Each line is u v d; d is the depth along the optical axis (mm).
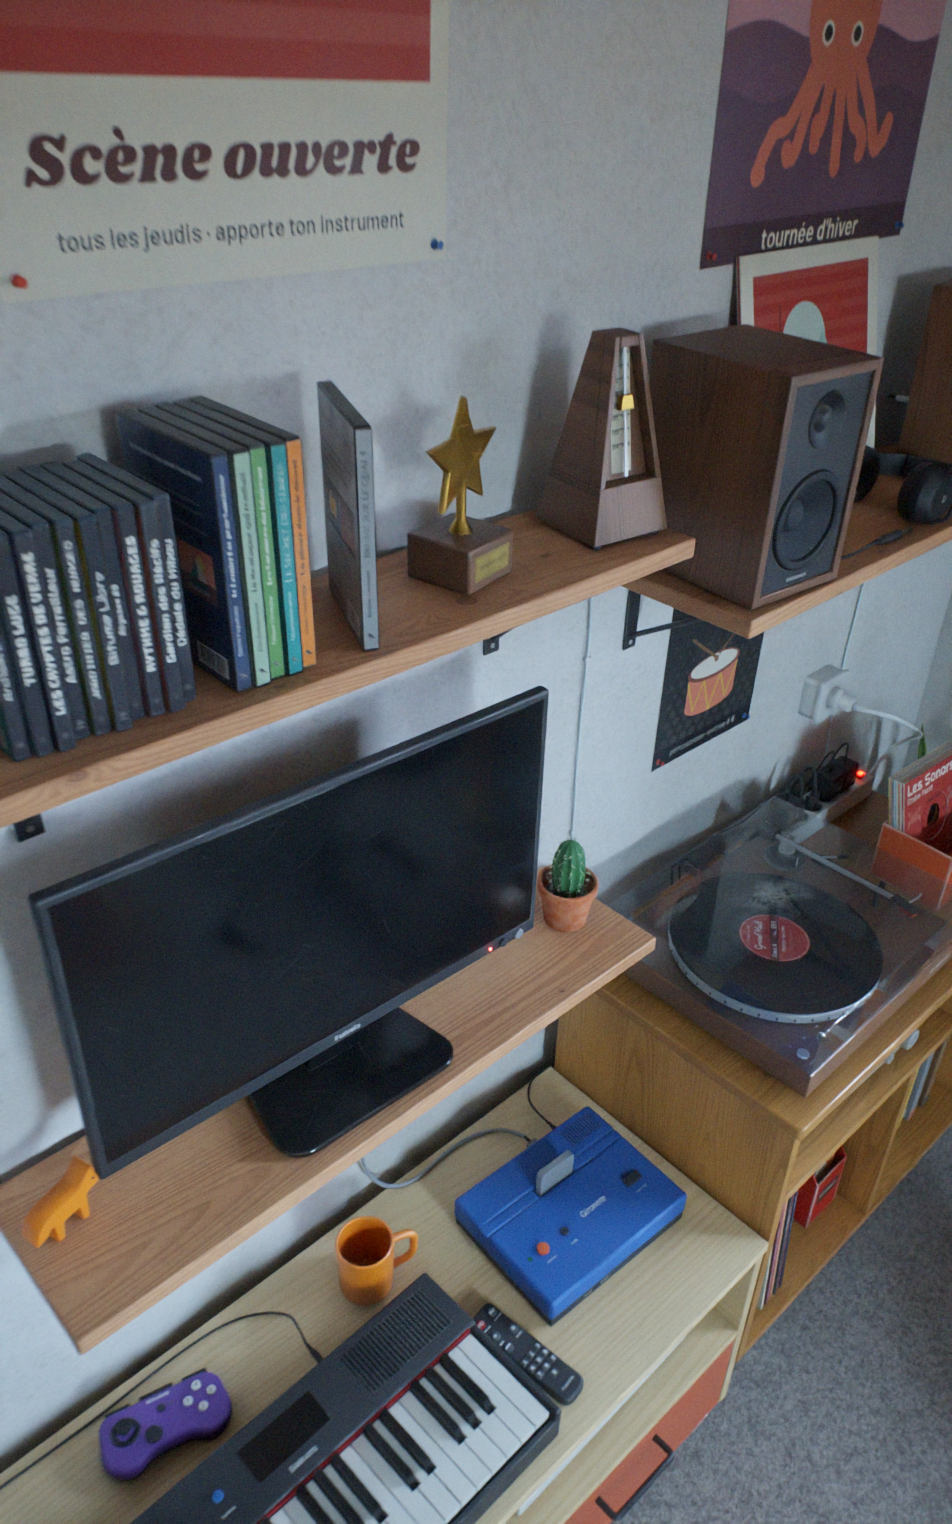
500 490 1233
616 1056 1685
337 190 949
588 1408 1373
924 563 2091
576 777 1568
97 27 774
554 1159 1562
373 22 909
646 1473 1650
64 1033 958
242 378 961
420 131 980
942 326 1565
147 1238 1084
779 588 1250
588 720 1540
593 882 1463
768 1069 1487
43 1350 1302
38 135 776
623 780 1671
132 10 784
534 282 1144
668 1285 1512
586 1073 1761
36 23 748
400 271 1027
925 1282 2071
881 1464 1802
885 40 1371
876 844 1957
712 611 1246
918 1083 2072
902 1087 1786
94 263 837
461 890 1243
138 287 867
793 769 2074
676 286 1296
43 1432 1364
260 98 872
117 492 786
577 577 1100
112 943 947
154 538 785
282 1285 1496
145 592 802
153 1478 1293
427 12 938
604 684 1531
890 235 1555
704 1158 1615
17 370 833
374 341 1039
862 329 1548
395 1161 1669
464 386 1136
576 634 1439
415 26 936
